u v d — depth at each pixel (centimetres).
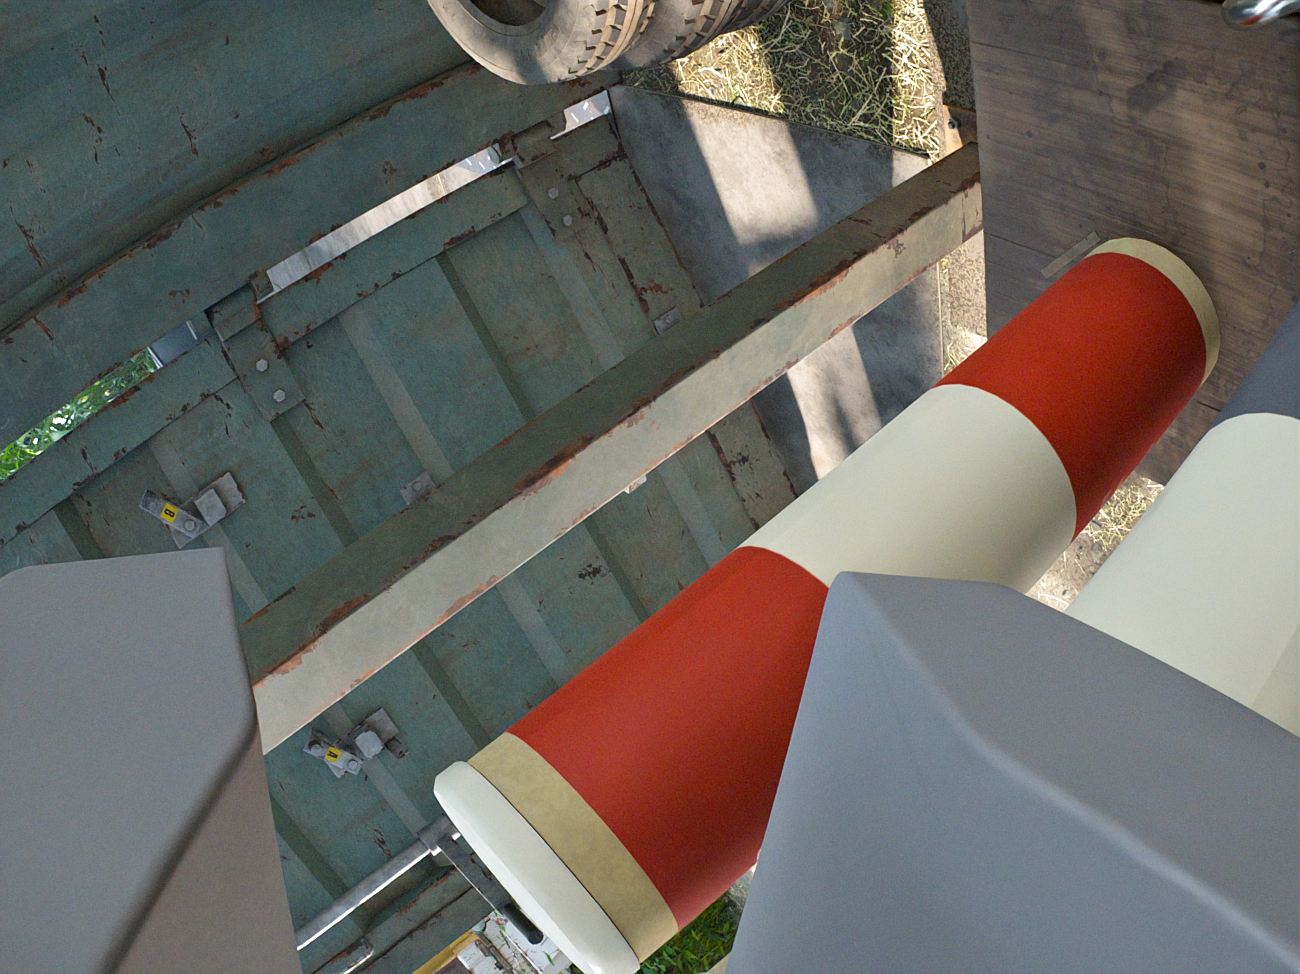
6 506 143.3
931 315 161.2
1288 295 23.7
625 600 203.7
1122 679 5.1
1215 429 18.0
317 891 174.4
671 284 204.1
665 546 211.5
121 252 140.9
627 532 206.9
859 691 6.0
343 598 88.6
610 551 204.8
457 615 190.0
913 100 137.2
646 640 20.2
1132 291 25.3
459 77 165.0
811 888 6.5
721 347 105.1
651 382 102.9
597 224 195.7
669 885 17.7
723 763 18.3
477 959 733.4
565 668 199.0
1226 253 24.8
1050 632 5.8
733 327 107.3
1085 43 24.5
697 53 166.7
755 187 176.7
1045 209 29.4
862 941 5.3
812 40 144.8
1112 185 26.8
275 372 165.2
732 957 8.6
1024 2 25.2
